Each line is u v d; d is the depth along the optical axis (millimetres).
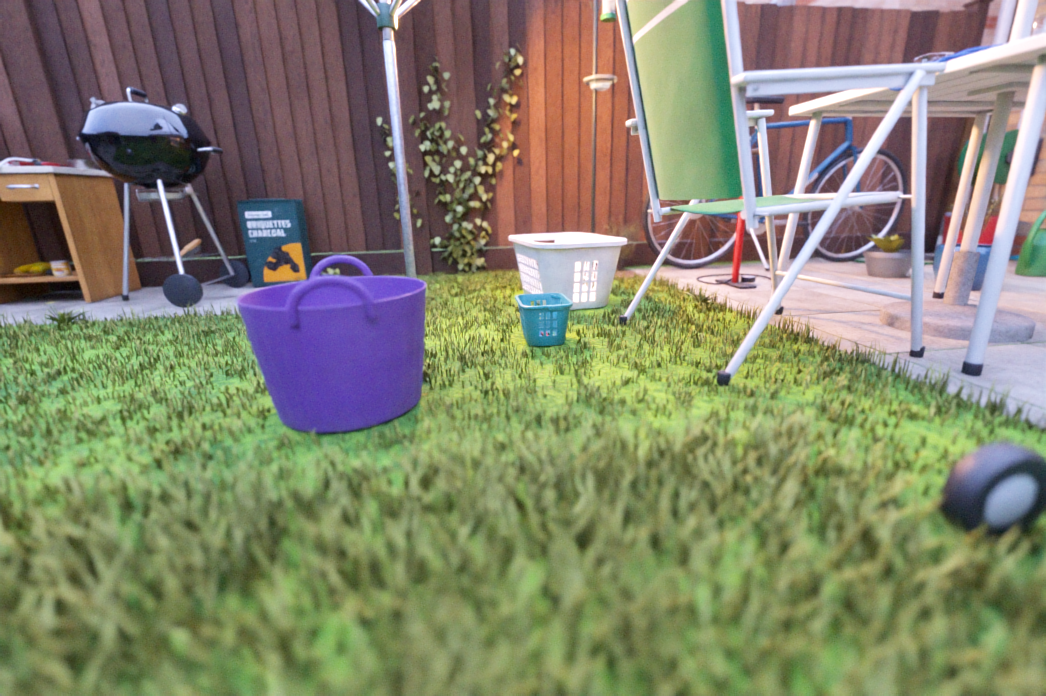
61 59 2336
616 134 2845
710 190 1159
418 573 544
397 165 1769
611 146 2865
